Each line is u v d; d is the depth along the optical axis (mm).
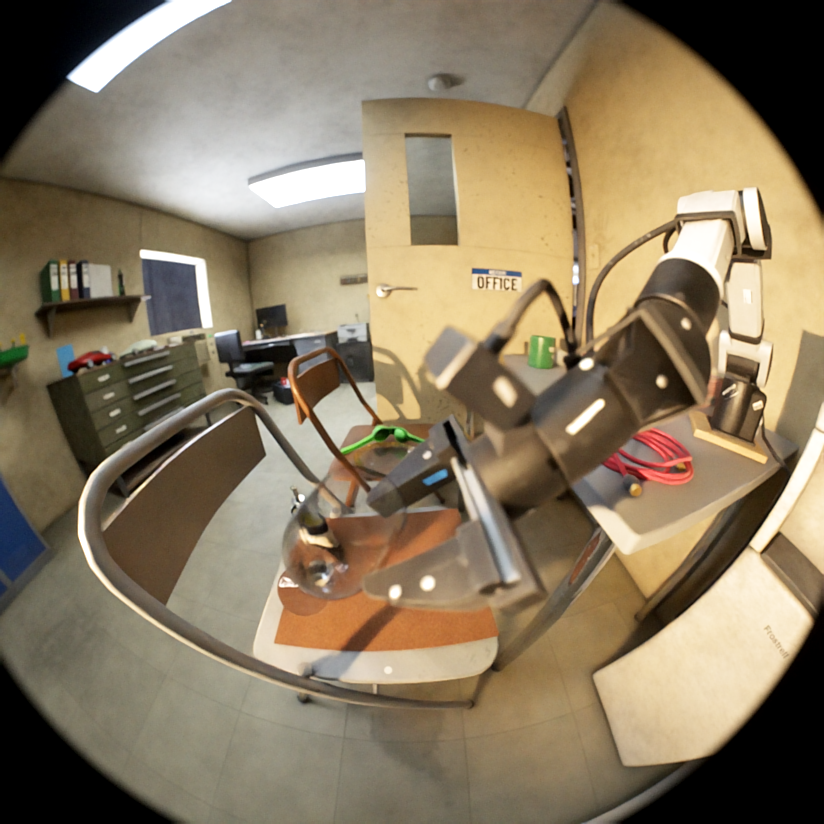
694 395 68
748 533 199
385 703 238
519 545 96
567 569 715
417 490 185
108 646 291
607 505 166
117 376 947
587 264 840
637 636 383
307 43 351
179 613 535
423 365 1137
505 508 115
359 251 3184
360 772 205
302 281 3355
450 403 1206
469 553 99
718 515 307
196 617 544
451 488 1267
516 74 522
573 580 247
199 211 1746
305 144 1219
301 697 327
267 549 896
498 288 986
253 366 2621
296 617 299
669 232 120
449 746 264
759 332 109
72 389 702
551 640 488
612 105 301
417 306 1035
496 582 82
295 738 270
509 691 378
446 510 531
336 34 327
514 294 992
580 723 228
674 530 126
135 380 1070
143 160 695
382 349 1114
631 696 190
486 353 84
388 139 723
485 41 346
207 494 301
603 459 105
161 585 165
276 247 3131
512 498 114
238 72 406
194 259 2119
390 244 931
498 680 416
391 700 249
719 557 267
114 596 477
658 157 283
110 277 1043
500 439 114
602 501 173
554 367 683
